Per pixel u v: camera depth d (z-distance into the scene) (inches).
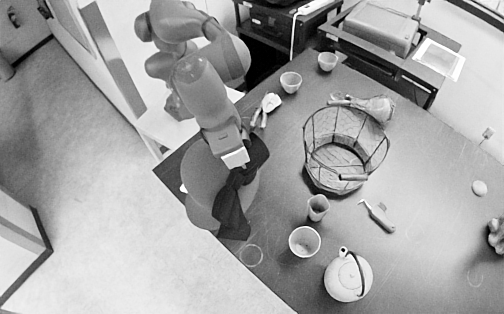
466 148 42.29
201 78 18.55
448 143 43.18
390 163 41.94
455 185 38.65
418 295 30.54
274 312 61.73
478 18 47.73
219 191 27.22
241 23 75.45
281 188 41.02
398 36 50.58
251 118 48.96
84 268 69.43
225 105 21.32
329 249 35.44
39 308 61.76
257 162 29.54
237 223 29.11
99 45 52.81
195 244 72.68
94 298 64.53
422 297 30.30
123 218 78.01
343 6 75.36
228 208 27.40
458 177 39.36
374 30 52.47
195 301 64.18
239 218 29.67
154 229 75.66
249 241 36.91
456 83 63.99
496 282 29.16
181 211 78.36
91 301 64.02
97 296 64.88
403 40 49.96
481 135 66.55
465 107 66.06
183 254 71.26
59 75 125.43
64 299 63.94
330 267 30.80
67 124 102.99
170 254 71.40
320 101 50.20
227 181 27.82
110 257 71.30
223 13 74.32
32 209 77.97
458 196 37.55
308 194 40.16
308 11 58.26
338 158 43.17
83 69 115.66
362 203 38.66
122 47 57.67
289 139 45.86
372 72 76.06
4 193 64.45
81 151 93.92
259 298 63.90
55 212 80.13
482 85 57.74
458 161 41.00
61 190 84.89
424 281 31.43
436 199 37.75
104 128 99.29
